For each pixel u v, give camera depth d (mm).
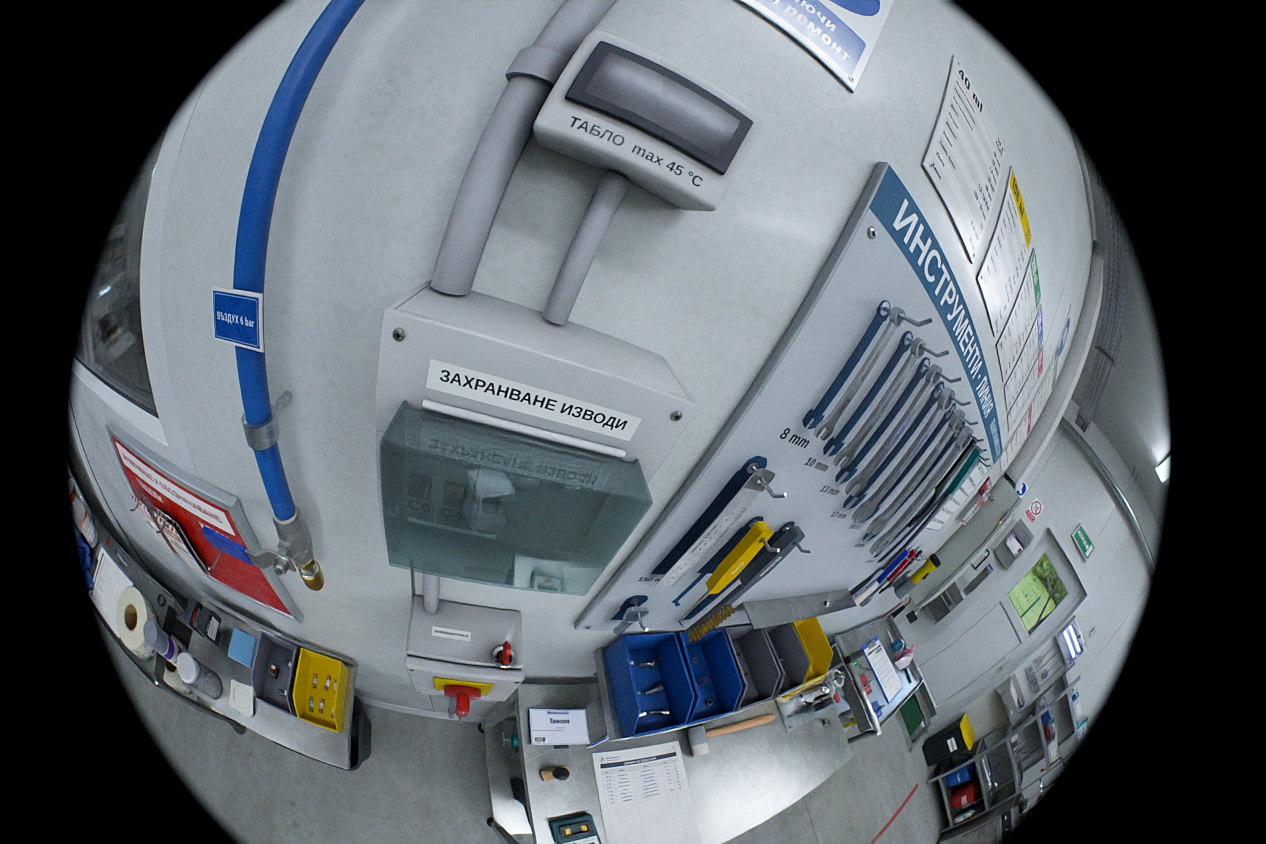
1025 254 167
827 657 600
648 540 318
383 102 82
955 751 949
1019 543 1396
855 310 198
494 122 96
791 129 126
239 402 153
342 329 156
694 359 219
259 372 116
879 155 131
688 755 539
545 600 382
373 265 140
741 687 463
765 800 452
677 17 76
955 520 693
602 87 83
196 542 205
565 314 165
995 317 230
